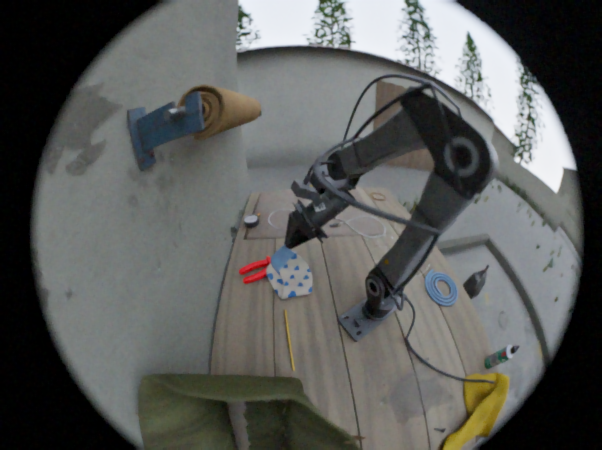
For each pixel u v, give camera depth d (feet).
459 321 0.992
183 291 0.857
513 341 1.657
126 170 0.422
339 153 0.962
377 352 0.956
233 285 1.422
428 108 0.349
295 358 0.961
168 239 0.776
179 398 0.322
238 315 1.201
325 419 0.274
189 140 0.933
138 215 0.534
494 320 2.590
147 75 0.310
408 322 1.103
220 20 0.573
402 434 0.396
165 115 0.368
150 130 0.446
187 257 0.966
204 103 0.566
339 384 0.801
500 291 3.265
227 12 0.559
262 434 0.488
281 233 1.965
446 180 0.411
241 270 1.463
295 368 0.903
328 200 1.240
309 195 1.137
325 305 1.290
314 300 1.328
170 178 0.782
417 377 0.736
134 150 0.438
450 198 0.444
